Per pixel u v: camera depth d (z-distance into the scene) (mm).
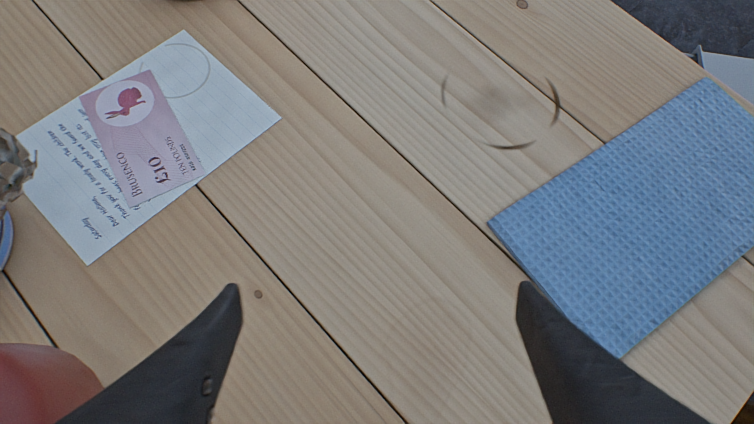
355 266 474
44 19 565
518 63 583
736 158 541
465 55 582
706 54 1236
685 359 459
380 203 501
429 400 431
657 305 469
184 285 457
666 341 464
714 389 450
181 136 516
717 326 473
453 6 611
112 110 523
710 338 468
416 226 494
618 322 461
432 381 437
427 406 429
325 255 476
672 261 488
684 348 463
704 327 472
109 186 490
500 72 576
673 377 452
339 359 440
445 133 539
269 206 493
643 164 533
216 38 570
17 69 537
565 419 111
